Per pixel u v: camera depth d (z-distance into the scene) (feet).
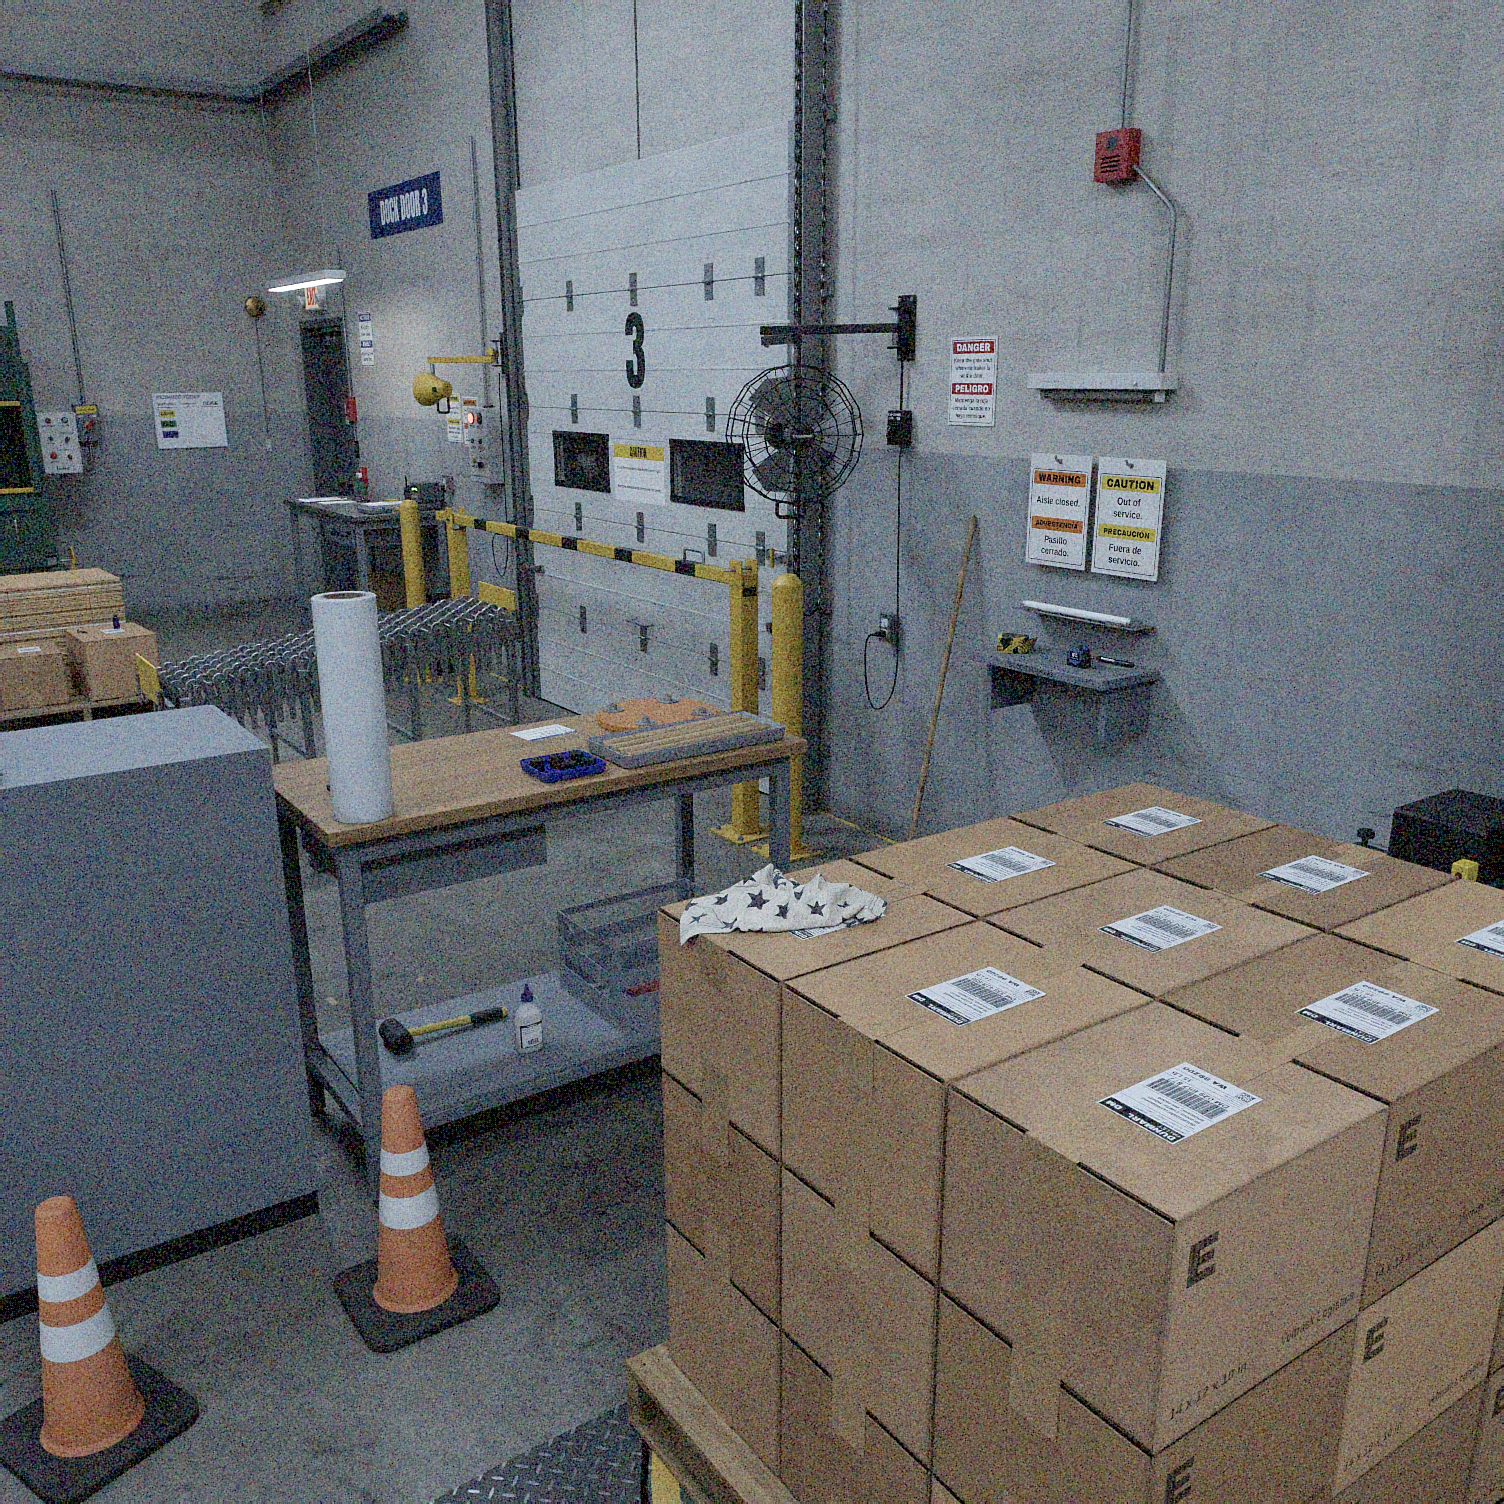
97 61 30.160
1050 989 5.660
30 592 23.870
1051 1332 4.662
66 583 24.186
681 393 19.135
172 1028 8.741
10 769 8.223
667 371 19.341
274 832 8.824
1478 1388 5.888
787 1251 6.066
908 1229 5.263
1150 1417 4.337
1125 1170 4.378
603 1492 6.958
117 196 30.996
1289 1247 4.565
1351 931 6.216
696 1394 7.062
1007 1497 5.025
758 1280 6.332
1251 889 6.724
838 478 15.532
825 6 15.560
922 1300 5.267
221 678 15.294
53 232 30.443
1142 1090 4.855
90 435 31.564
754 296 17.333
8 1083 8.238
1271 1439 4.829
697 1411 6.947
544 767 10.023
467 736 11.036
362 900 9.081
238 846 8.709
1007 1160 4.702
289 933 9.046
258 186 32.642
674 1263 7.057
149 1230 8.972
